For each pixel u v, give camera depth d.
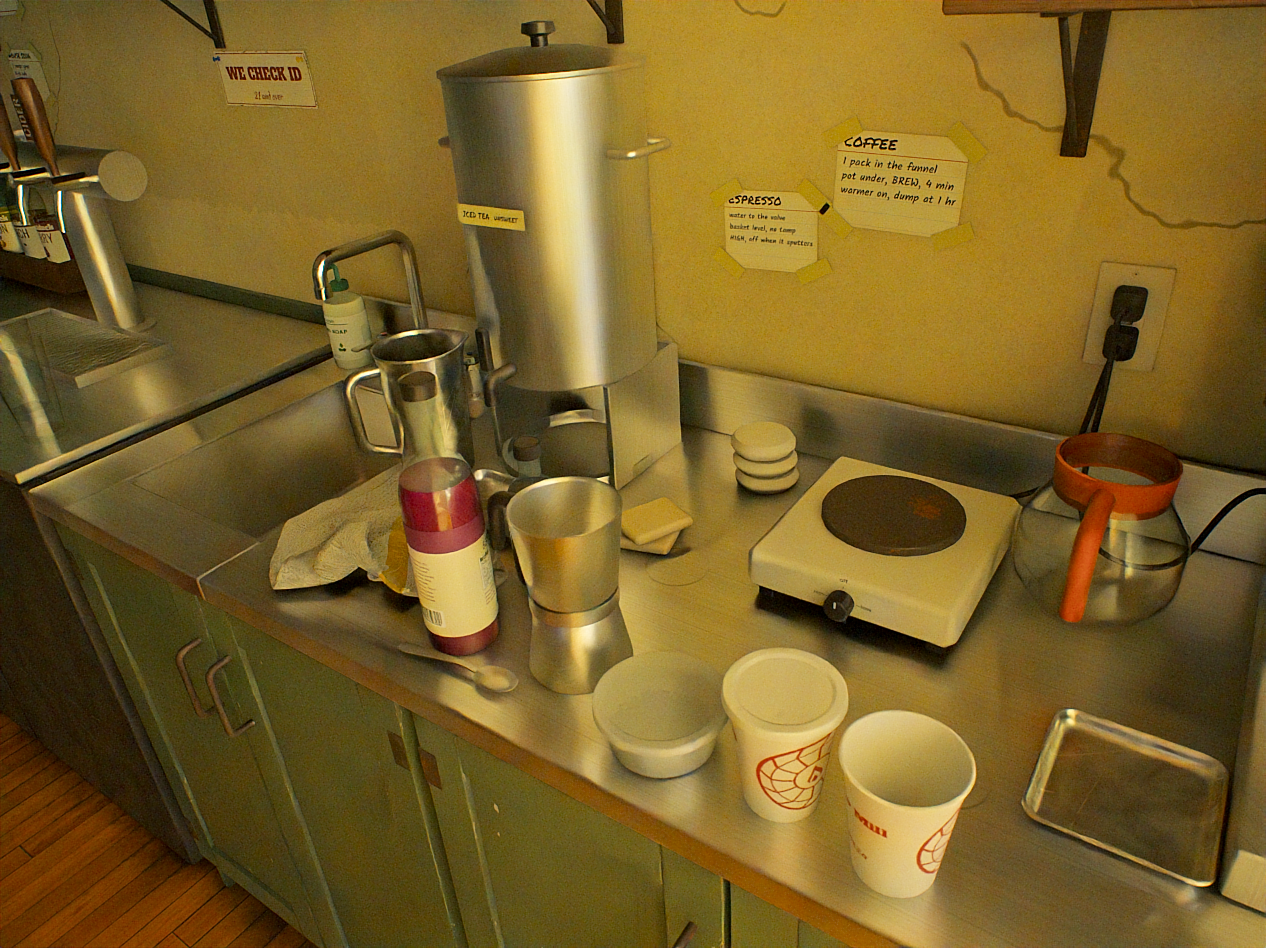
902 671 0.853
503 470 1.244
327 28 1.436
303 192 1.650
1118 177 0.905
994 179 0.972
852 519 0.954
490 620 0.910
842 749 0.633
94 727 1.659
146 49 1.732
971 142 0.966
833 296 1.140
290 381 1.570
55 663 1.617
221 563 1.087
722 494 1.153
